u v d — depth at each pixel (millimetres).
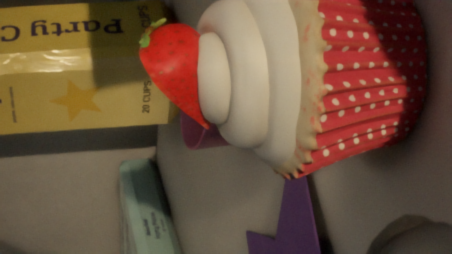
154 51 179
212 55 178
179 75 178
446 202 175
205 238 480
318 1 165
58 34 486
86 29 494
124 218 665
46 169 689
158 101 516
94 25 499
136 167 665
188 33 184
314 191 270
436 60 176
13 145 660
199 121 193
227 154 403
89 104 501
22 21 494
